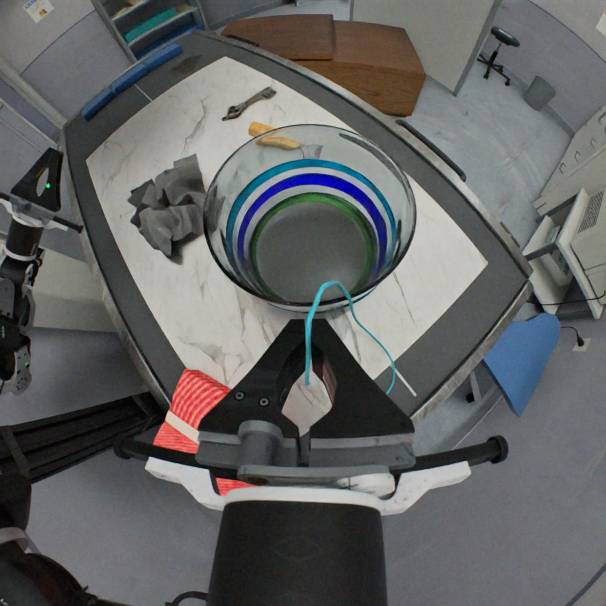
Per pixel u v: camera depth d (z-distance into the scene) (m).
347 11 1.661
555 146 1.246
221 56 0.530
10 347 0.220
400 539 0.671
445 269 0.393
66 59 0.920
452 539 0.512
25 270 0.215
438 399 0.359
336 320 0.395
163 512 0.476
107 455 0.470
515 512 0.419
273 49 0.963
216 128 0.471
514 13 0.648
